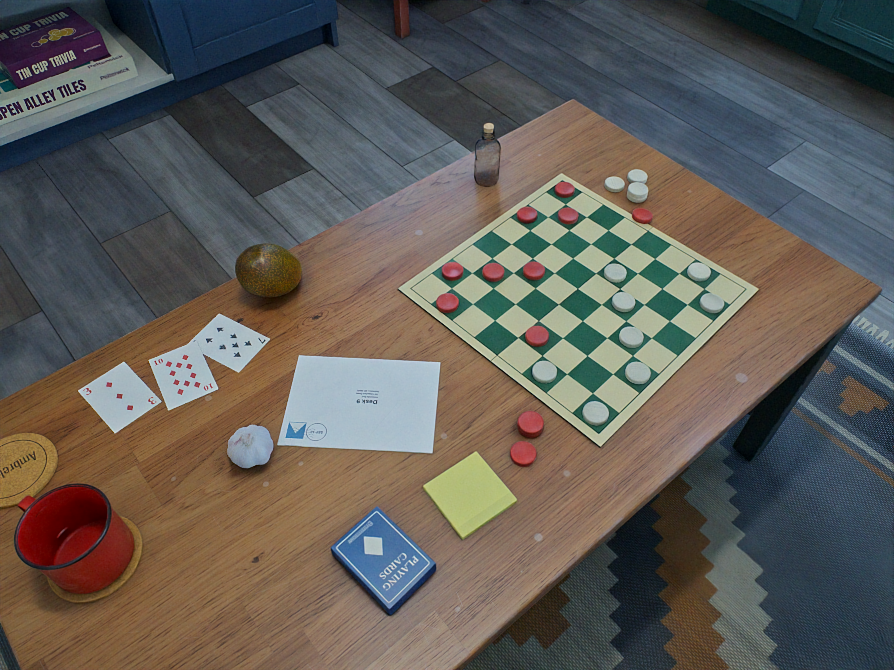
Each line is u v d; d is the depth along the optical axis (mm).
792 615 1177
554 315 976
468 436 863
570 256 1046
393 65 2190
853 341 1526
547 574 760
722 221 1096
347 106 2058
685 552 1241
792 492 1311
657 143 1954
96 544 692
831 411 1419
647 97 2086
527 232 1077
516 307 985
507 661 1131
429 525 793
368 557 751
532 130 1238
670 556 1236
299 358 932
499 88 2115
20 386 1459
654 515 1283
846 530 1267
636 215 1088
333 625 727
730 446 1369
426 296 997
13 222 1756
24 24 1875
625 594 1196
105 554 714
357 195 1822
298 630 724
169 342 951
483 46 2256
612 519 798
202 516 800
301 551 775
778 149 1937
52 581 751
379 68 2180
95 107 1885
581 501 811
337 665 704
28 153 1887
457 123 2009
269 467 837
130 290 1621
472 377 916
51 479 828
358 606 739
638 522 1274
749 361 933
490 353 936
